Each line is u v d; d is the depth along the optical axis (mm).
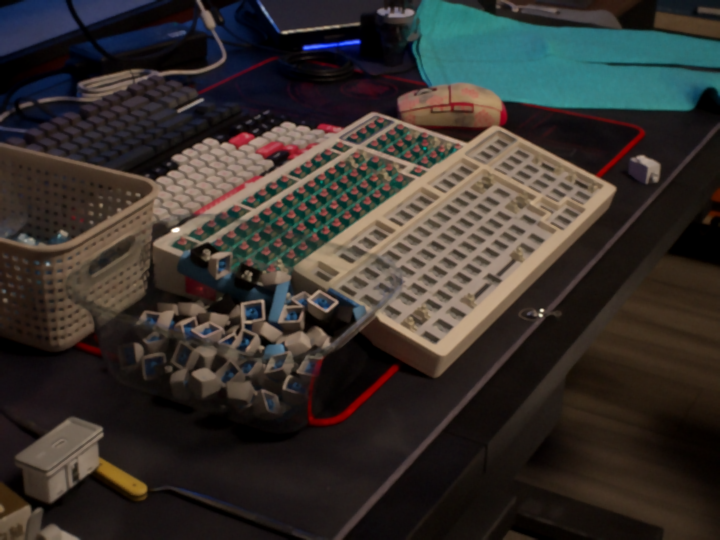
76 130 1340
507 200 1232
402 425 950
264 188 1228
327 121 1498
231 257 1036
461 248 1150
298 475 892
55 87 1601
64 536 731
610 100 1588
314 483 884
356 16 1770
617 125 1512
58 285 989
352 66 1650
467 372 1018
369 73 1639
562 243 1188
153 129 1371
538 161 1305
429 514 863
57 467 824
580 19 2071
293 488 878
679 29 2621
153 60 1657
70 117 1365
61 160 1118
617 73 1683
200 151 1327
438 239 1143
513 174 1277
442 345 1006
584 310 1121
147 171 1312
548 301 1127
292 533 828
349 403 967
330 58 1690
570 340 1074
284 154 1325
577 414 2346
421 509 866
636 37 1841
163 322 1008
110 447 915
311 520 848
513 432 983
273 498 868
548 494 2059
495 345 1057
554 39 1809
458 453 925
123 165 1289
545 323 1099
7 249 981
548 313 1104
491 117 1480
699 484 2165
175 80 1636
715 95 1570
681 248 2978
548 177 1299
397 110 1489
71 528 834
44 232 1150
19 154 1137
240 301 1036
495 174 1254
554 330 1088
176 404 967
